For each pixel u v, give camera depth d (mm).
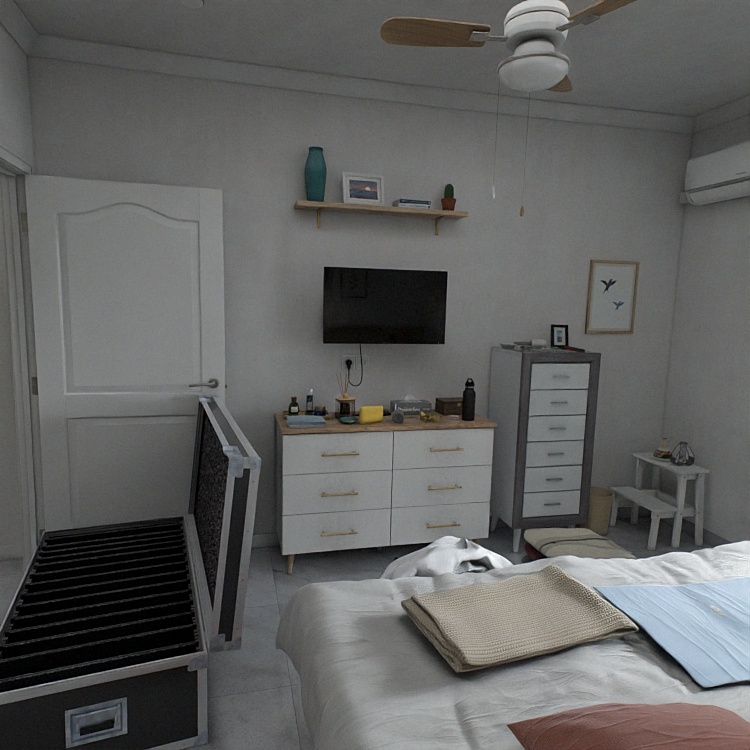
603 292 3821
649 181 3801
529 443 3377
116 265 2903
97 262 2880
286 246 3283
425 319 3342
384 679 1311
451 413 3466
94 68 2932
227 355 3286
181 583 2398
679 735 929
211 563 2394
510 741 1139
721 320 3614
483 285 3615
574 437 3448
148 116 3020
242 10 2487
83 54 2886
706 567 1905
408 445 3173
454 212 3346
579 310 3808
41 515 3022
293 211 3266
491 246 3592
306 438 3024
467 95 3359
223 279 3038
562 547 2134
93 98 2949
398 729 1148
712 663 1378
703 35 2628
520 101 3443
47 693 1759
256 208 3214
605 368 3919
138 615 2179
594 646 1436
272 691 2224
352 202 3220
